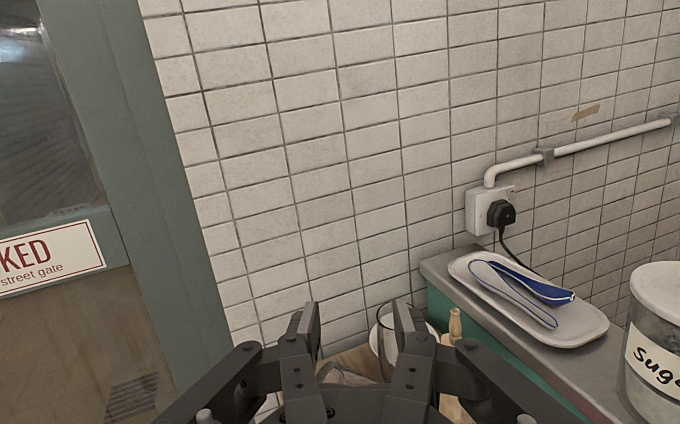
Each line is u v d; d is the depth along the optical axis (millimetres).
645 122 775
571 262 827
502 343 494
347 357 652
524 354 457
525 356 457
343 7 516
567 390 405
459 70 602
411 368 124
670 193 870
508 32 611
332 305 653
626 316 957
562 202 764
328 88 542
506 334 481
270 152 541
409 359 129
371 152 593
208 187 527
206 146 510
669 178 853
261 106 519
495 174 655
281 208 571
